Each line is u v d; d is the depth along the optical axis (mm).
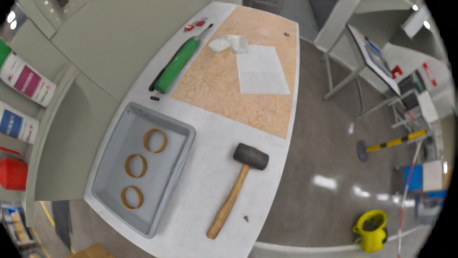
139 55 476
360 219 768
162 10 453
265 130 442
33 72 88
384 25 519
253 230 333
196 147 424
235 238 325
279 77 517
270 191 375
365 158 1049
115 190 361
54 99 142
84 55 244
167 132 436
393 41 531
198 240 322
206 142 430
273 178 389
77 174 313
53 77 170
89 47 249
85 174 354
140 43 448
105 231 833
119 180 375
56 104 150
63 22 131
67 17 133
